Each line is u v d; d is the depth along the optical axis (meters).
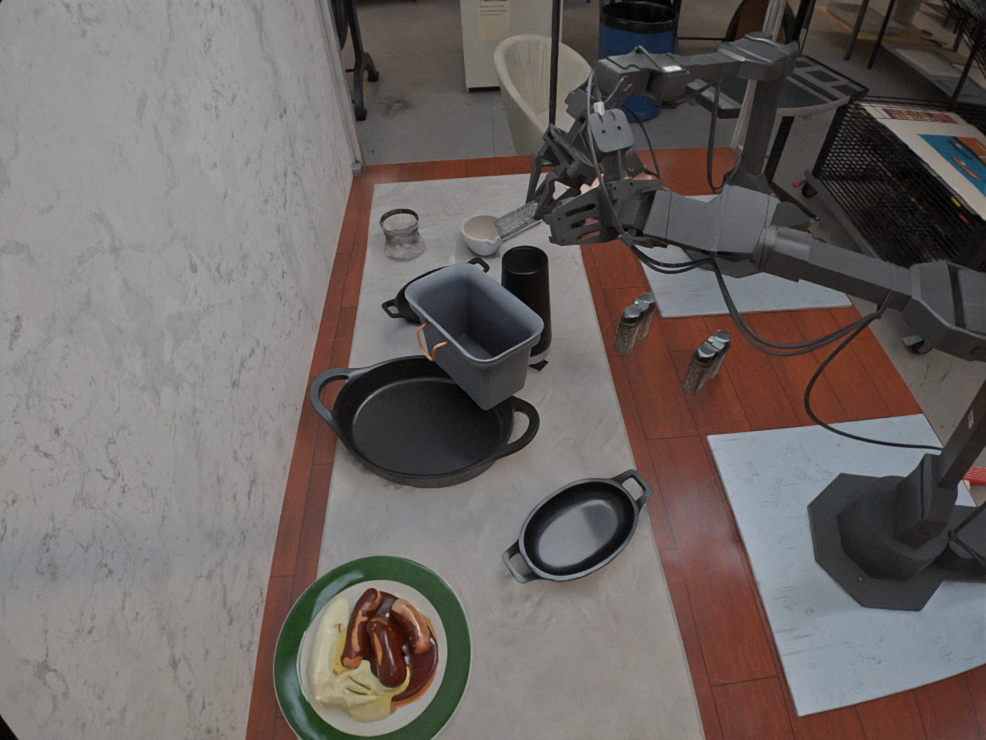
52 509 0.347
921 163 1.934
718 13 4.974
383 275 1.122
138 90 0.474
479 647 0.651
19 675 0.284
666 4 3.326
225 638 0.574
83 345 0.396
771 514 0.744
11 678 0.275
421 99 3.662
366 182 1.369
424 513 0.771
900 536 0.616
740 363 0.941
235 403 0.662
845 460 0.795
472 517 0.765
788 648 0.625
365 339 1.002
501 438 0.843
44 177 0.355
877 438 0.817
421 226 1.233
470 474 0.783
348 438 0.832
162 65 0.515
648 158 1.413
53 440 0.356
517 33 3.381
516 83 2.248
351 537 0.749
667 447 0.833
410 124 3.408
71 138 0.383
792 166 2.988
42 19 0.333
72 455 0.374
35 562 0.323
